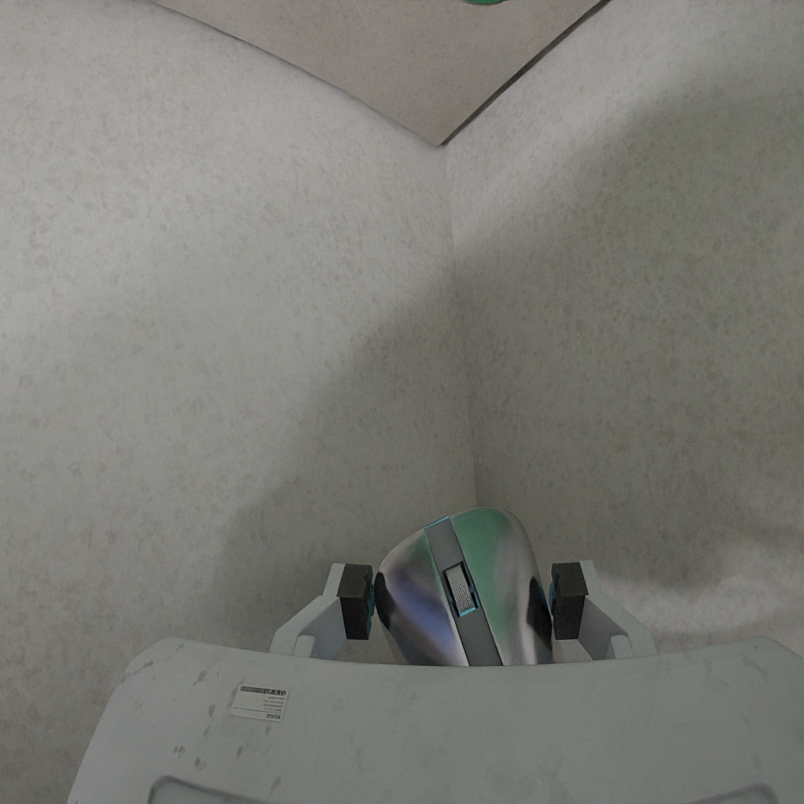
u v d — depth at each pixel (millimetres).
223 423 193
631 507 204
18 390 139
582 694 97
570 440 236
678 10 189
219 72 224
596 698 95
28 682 120
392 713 99
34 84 153
